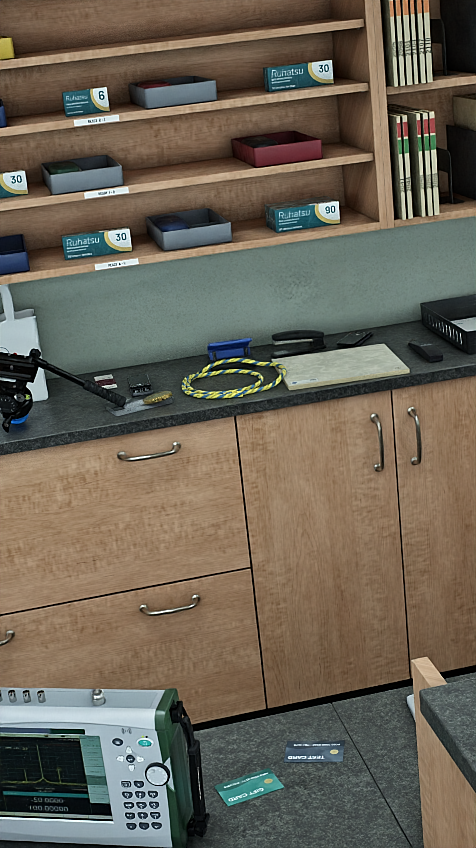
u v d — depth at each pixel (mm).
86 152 3102
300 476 3027
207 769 1847
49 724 1642
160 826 1661
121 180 2879
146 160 3139
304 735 1904
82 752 1653
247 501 3017
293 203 3072
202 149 3161
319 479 3040
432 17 3185
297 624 3147
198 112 3131
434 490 3117
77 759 1658
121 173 2875
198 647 3106
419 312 3439
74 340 3257
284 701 3205
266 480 3011
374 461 3058
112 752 1637
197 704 3154
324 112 3199
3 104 2840
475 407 3072
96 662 3059
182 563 3029
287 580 3104
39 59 2756
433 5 3177
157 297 3270
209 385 3074
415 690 1499
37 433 2864
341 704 1974
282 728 1927
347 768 1814
